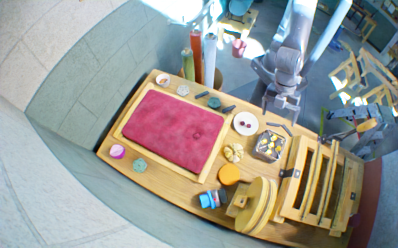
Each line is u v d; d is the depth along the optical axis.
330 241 0.504
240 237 0.534
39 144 0.264
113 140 0.746
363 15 1.329
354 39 2.648
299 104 1.748
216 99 0.814
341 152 0.699
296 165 0.611
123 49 0.759
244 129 0.760
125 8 0.614
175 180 0.672
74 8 0.376
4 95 0.244
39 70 0.364
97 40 0.572
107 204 0.262
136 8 0.678
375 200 0.530
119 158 0.672
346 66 1.648
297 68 0.368
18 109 0.314
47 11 0.278
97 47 0.592
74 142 0.668
